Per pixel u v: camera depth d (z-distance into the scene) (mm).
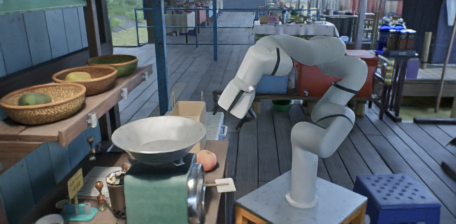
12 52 1232
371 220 1753
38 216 1098
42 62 1404
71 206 1088
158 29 2855
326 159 3180
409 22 7804
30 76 1261
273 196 1387
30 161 1343
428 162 3123
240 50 8724
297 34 6892
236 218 1379
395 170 2988
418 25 7352
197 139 977
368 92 4097
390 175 1943
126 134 995
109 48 1956
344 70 1273
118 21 17050
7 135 834
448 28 6638
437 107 5855
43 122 880
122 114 4295
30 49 1332
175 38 10752
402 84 3972
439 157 3214
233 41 10174
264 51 1045
